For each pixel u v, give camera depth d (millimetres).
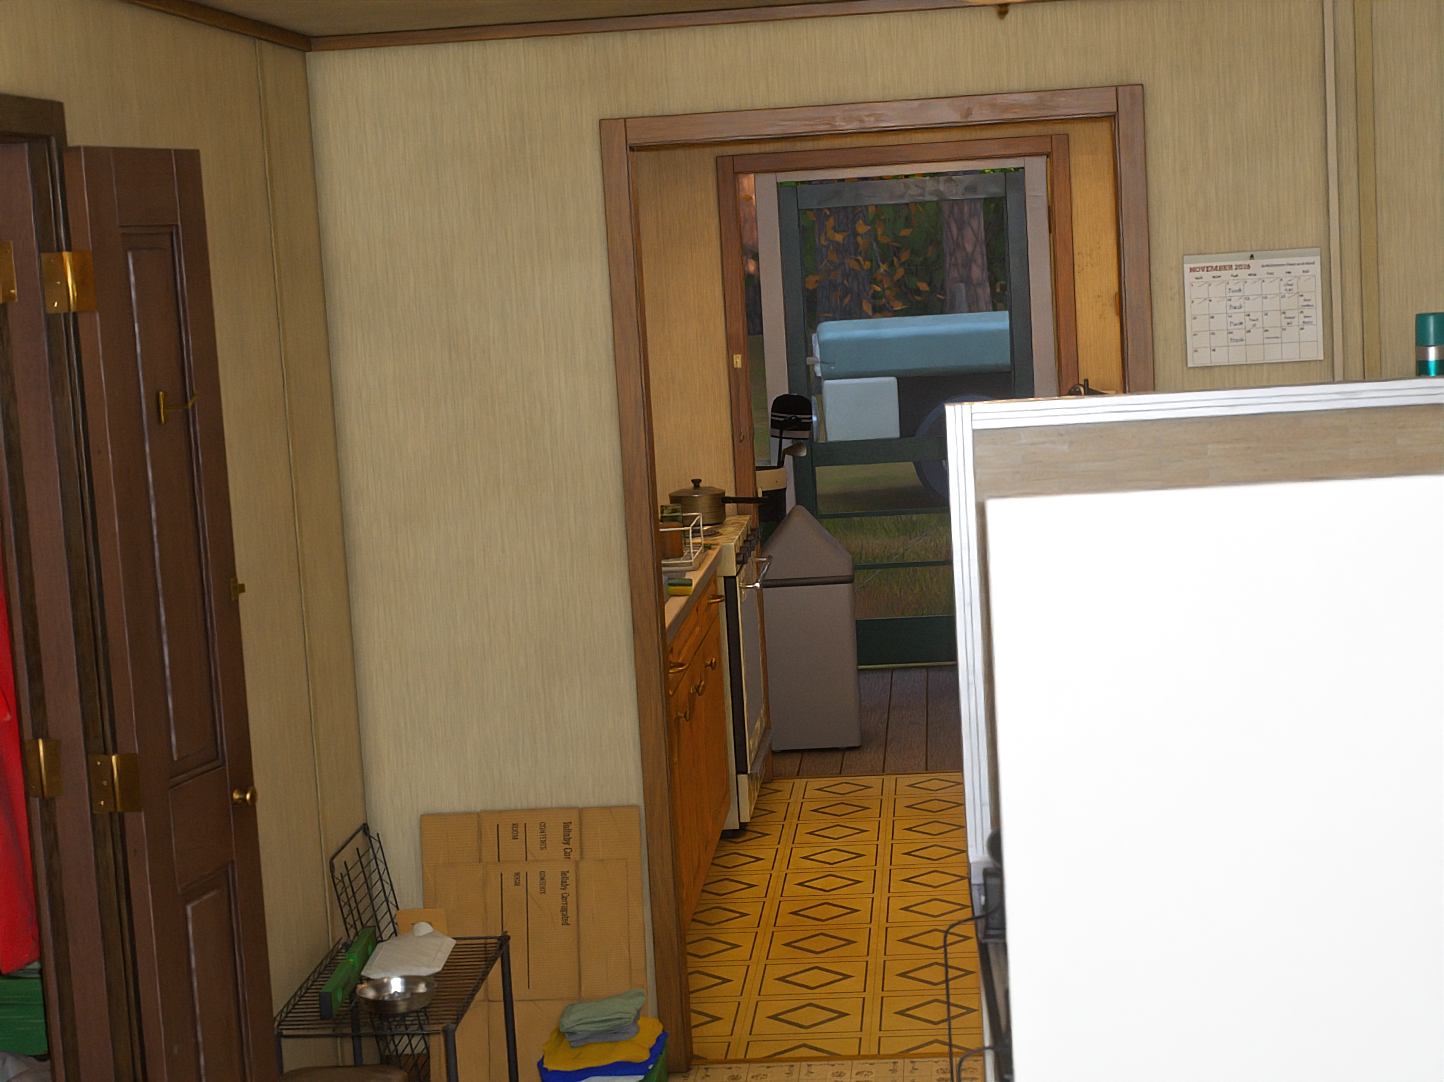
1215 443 3944
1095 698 2577
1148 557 2555
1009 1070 3017
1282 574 2550
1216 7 5178
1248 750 2575
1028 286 10228
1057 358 8297
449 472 5431
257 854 4204
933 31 5230
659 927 5511
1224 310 5249
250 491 4746
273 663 4846
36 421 3794
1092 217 8104
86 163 3750
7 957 4236
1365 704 2562
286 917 4850
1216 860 2591
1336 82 5178
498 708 5489
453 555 5454
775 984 6157
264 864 4716
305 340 5215
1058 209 8098
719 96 5282
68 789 3864
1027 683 2578
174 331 4003
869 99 5258
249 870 4177
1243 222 5229
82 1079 3922
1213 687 2569
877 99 5257
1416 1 5145
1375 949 2594
